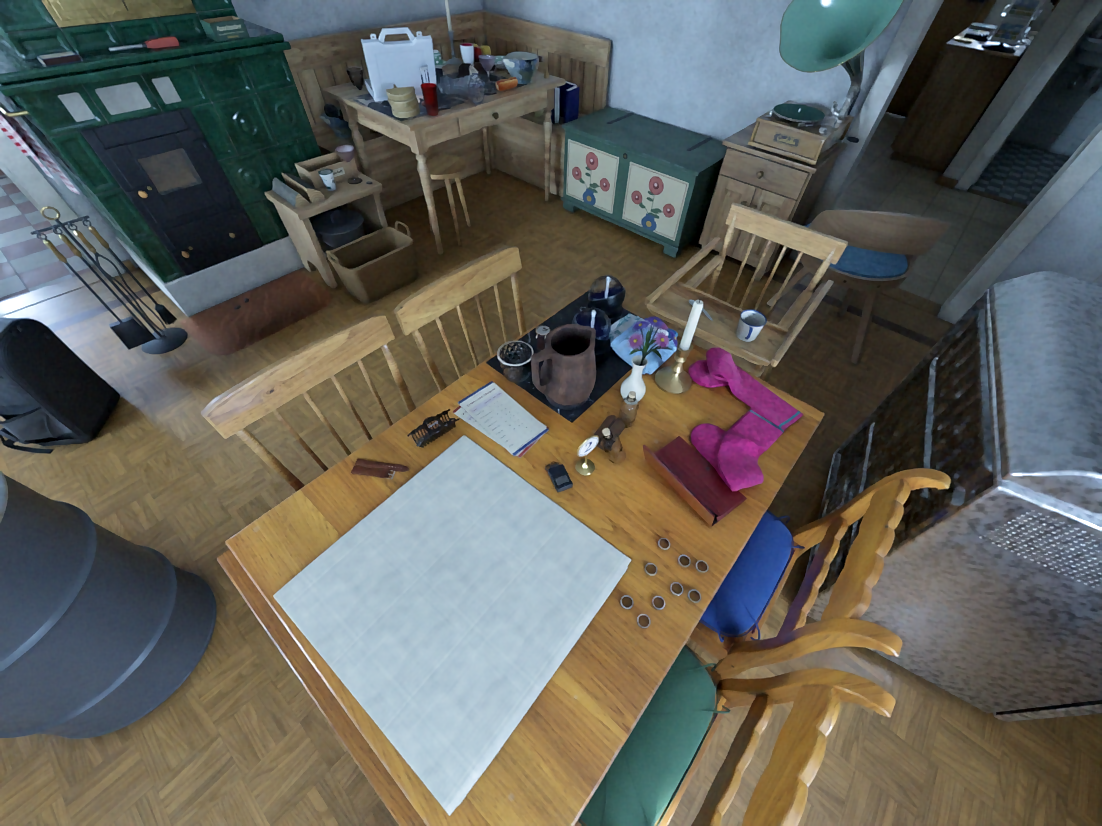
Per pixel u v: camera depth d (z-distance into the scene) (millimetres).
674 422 1032
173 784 1162
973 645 1133
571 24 2986
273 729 1243
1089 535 785
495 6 3274
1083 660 980
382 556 801
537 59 2580
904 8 1979
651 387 1101
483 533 836
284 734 1237
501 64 2777
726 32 2454
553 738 646
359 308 2435
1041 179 3924
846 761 1245
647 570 808
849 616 702
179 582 1319
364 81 2567
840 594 763
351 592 760
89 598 1017
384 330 1094
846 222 1830
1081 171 1910
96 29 1696
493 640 721
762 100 2528
